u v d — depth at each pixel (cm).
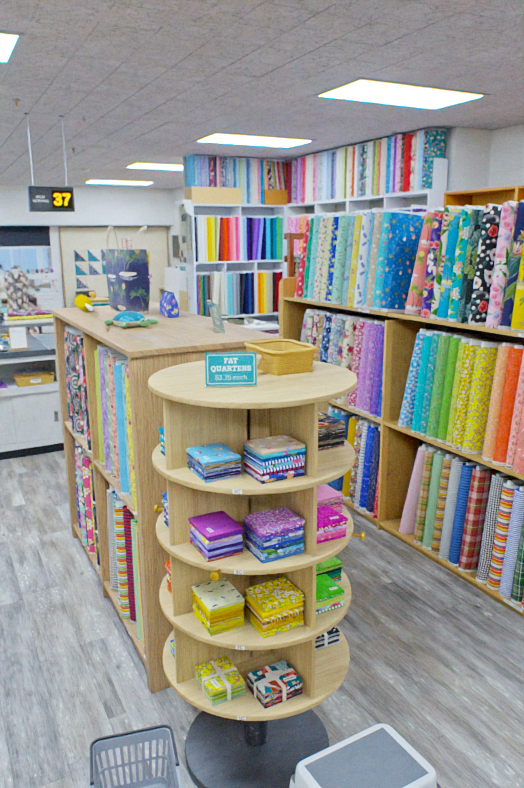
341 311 452.7
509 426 297.8
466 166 617.7
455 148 607.3
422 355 346.1
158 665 252.3
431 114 541.8
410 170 624.8
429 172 601.5
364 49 353.0
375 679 260.7
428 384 342.9
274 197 833.0
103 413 280.2
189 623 189.6
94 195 1228.1
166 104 491.1
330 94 458.9
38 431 533.1
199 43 339.2
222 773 210.2
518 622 298.2
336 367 205.0
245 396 168.4
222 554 179.0
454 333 335.4
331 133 634.9
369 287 376.0
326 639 214.7
